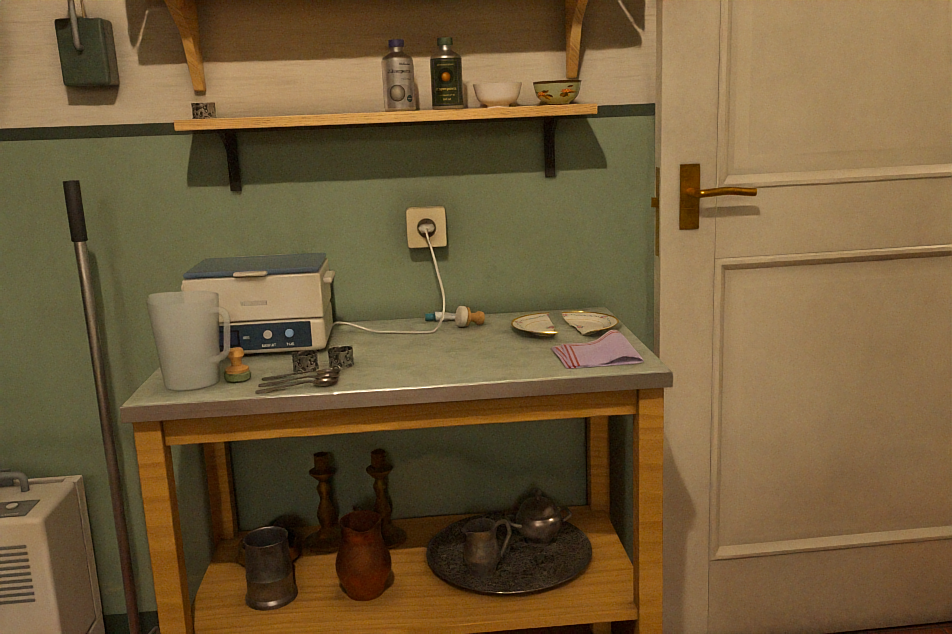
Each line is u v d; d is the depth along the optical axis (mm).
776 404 1909
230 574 1797
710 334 1849
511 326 1821
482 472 2042
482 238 1919
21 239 1839
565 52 1846
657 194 1788
